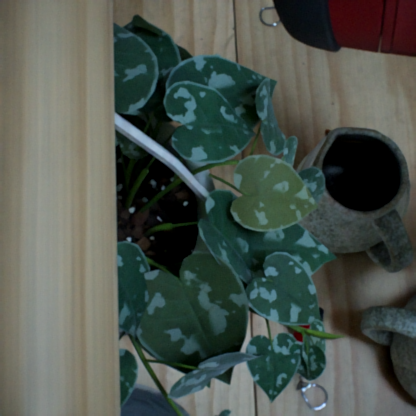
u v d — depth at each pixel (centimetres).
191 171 43.0
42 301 17.9
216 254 40.7
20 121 18.7
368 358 88.1
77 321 18.1
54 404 17.5
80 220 18.6
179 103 40.7
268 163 42.7
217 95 41.8
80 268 18.4
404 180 83.1
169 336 41.7
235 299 41.0
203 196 42.9
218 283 40.8
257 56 95.3
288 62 95.3
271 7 96.5
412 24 50.7
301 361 41.1
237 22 96.2
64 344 17.8
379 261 86.9
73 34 19.6
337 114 94.2
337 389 87.2
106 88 20.1
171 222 46.5
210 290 41.1
